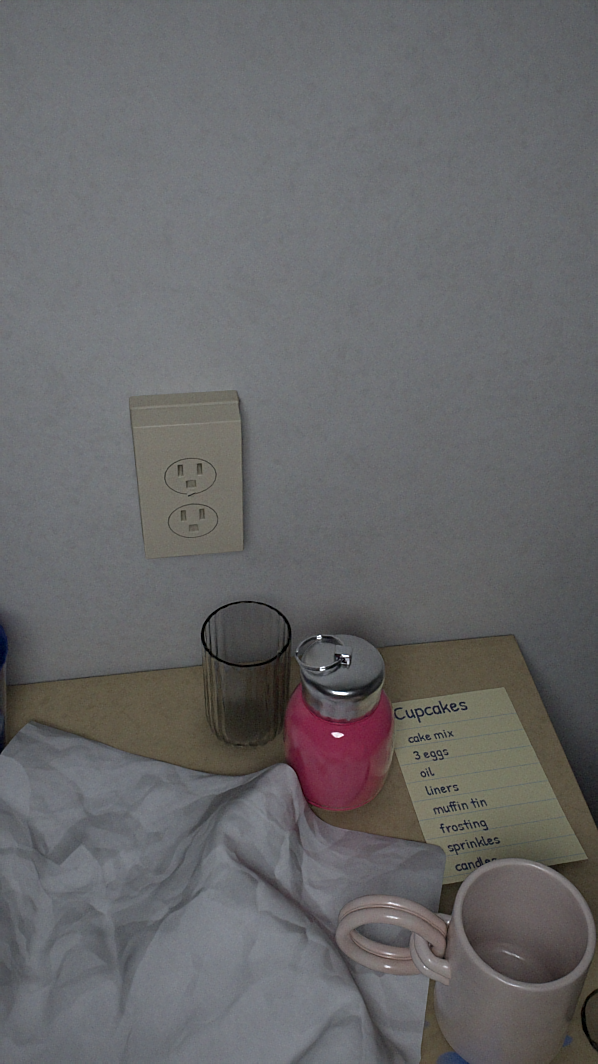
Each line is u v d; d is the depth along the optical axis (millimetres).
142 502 707
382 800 768
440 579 852
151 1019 631
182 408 685
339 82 587
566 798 775
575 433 775
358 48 577
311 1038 613
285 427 730
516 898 640
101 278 638
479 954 674
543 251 674
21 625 811
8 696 834
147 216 618
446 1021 629
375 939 685
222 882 656
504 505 810
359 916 607
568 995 575
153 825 740
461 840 743
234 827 686
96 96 572
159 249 632
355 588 843
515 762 797
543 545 845
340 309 677
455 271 673
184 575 805
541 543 843
